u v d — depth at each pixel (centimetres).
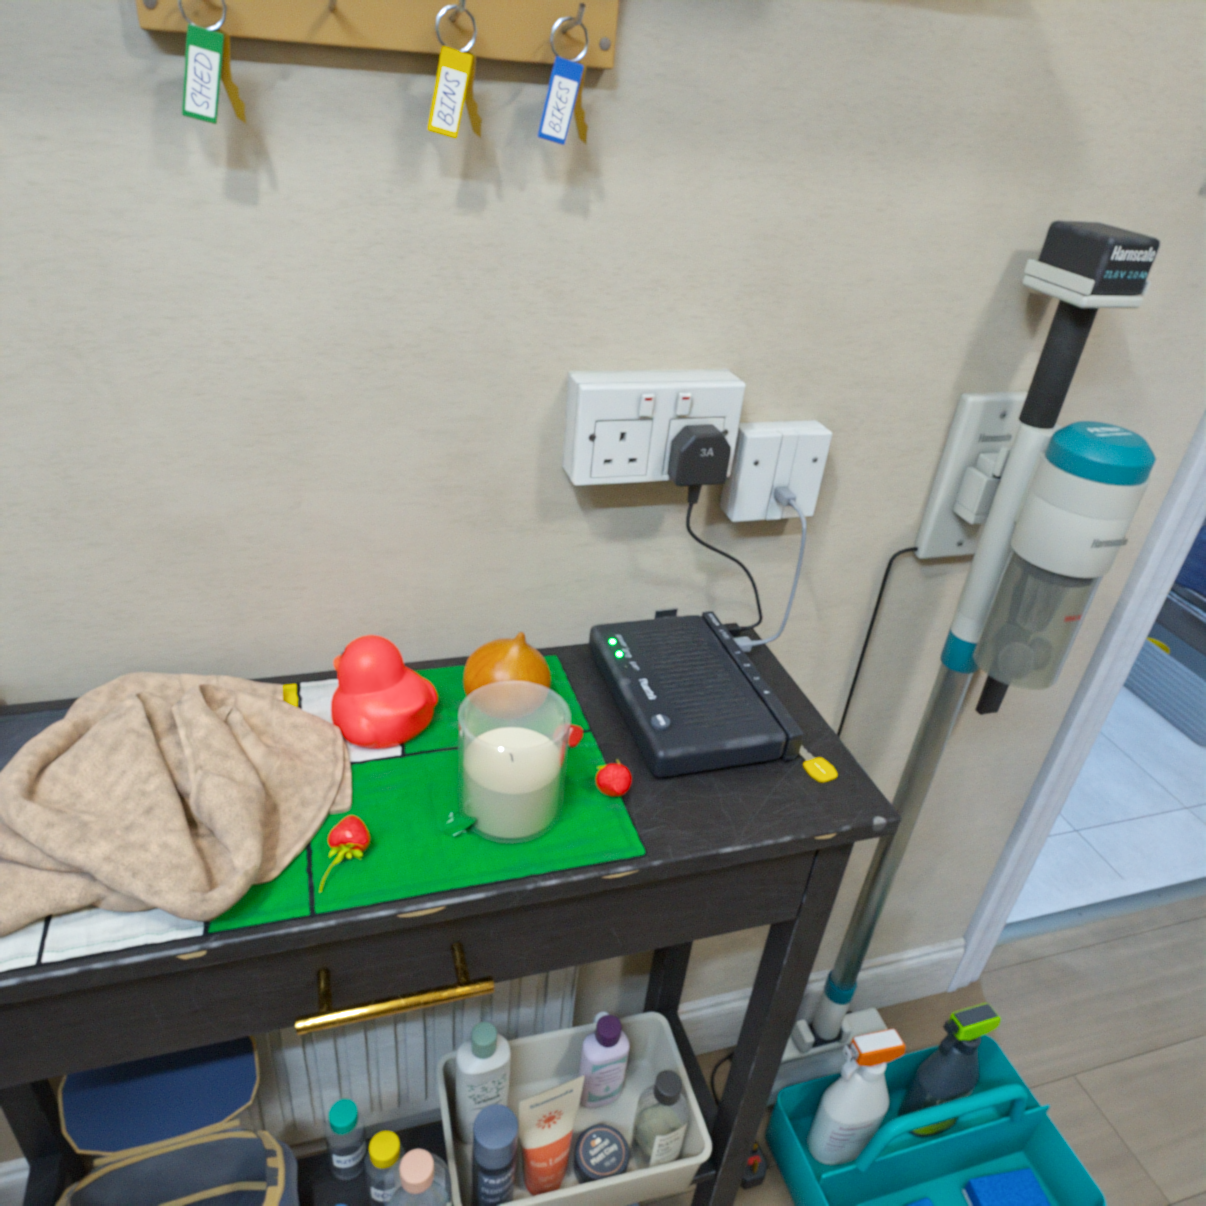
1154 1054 145.7
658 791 72.6
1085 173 80.1
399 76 61.0
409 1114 114.6
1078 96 76.1
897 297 81.2
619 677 79.8
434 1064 110.5
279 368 68.7
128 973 56.6
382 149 63.0
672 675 80.5
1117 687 121.2
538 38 60.8
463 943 68.4
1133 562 110.1
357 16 57.3
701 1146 99.5
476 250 68.4
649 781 73.5
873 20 68.0
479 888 63.0
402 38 58.6
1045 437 83.1
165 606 76.2
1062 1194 123.7
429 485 77.5
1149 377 95.0
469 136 64.2
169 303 64.2
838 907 131.6
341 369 70.1
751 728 75.2
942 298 82.6
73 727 65.7
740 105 68.5
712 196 71.5
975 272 82.2
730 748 73.6
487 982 65.3
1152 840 187.1
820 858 76.4
